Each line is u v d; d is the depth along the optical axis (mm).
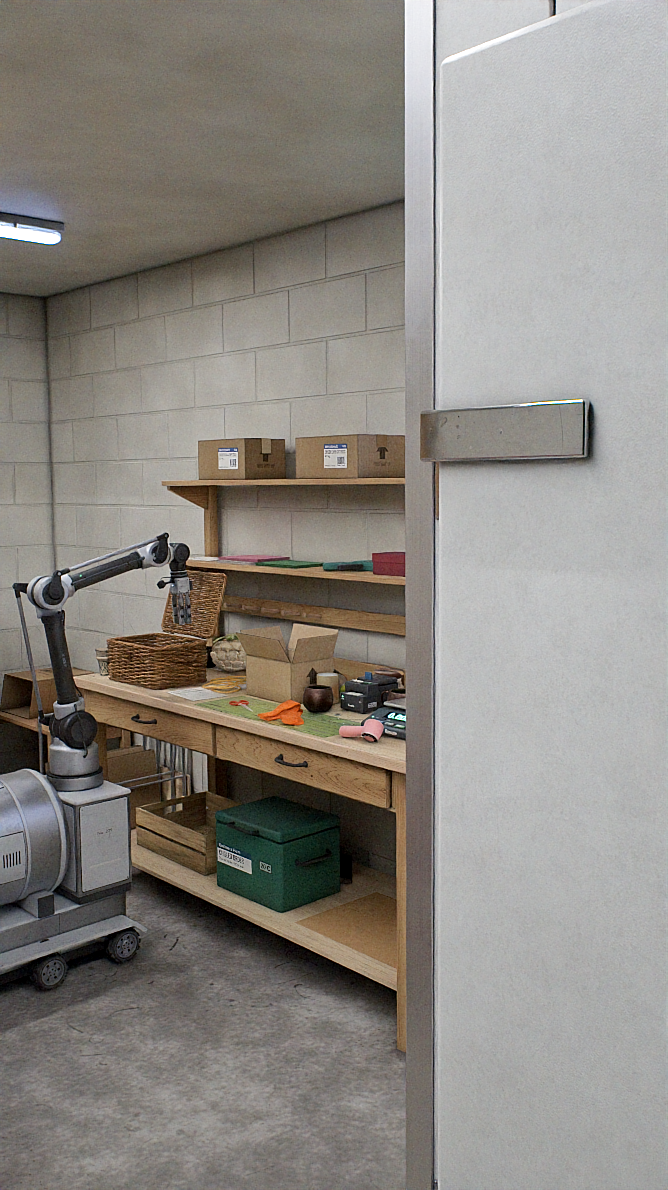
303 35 2449
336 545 4290
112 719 4257
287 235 4362
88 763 3824
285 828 3815
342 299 4156
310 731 3408
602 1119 758
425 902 989
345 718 3605
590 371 717
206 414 4860
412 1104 1023
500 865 808
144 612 5369
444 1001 863
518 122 744
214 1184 2604
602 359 710
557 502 745
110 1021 3398
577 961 763
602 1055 753
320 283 4242
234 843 3949
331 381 4238
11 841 3504
